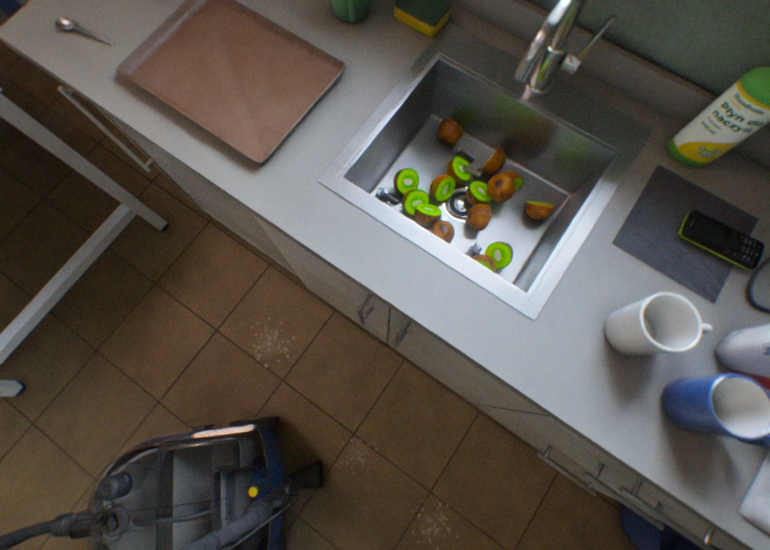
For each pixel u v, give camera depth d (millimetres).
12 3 1138
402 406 1442
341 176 699
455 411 1434
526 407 786
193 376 1483
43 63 775
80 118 1782
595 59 713
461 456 1396
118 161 1722
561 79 743
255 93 743
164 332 1527
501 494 1362
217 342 1514
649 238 660
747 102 558
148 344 1516
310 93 741
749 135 605
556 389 602
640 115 721
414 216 839
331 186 693
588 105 726
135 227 1641
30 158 1734
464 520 1344
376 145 745
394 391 1456
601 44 689
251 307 1546
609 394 598
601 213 673
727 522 552
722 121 598
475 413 1431
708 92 660
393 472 1386
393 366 1479
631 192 682
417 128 882
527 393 601
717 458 573
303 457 1404
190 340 1517
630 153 699
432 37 774
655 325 609
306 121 730
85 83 761
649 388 600
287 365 1487
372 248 665
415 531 1338
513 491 1364
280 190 695
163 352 1508
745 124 583
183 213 1654
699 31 604
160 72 759
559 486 1366
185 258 1603
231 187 699
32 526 1036
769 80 532
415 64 756
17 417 1456
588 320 627
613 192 681
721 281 639
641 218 669
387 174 865
